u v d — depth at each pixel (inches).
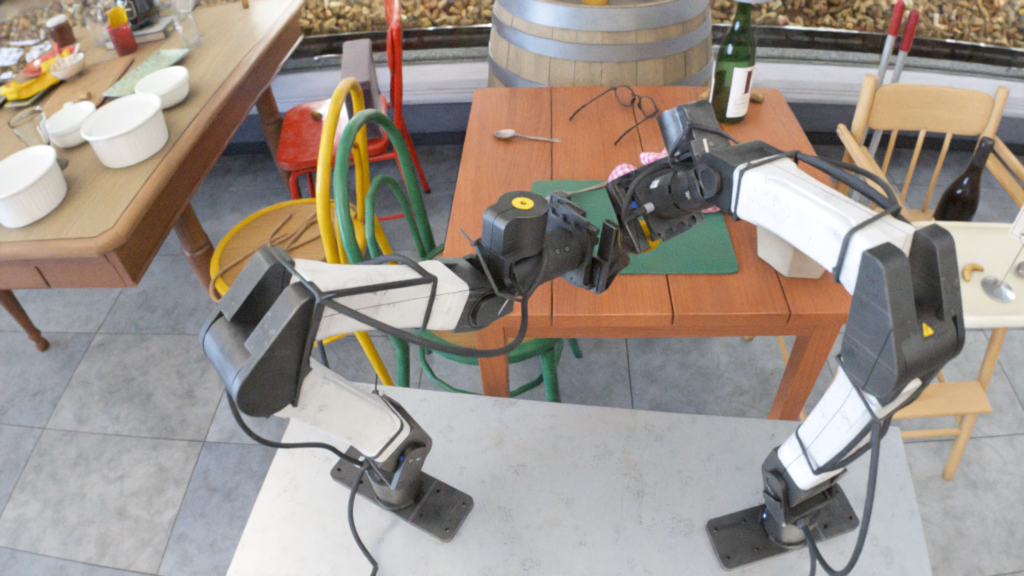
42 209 46.86
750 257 39.59
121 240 45.38
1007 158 46.68
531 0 57.68
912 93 46.67
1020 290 35.98
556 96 55.38
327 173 46.76
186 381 72.27
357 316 19.70
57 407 69.79
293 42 81.24
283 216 64.28
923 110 47.60
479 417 35.92
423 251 58.18
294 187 74.32
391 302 23.54
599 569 29.35
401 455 28.72
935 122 48.21
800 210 21.37
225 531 58.60
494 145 50.02
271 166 104.55
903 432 55.02
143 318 80.18
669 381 69.59
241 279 21.20
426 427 35.58
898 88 46.42
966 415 53.47
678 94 54.99
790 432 34.07
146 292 83.81
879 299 17.84
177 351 75.73
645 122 51.67
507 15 61.12
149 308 81.49
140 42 73.85
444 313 25.60
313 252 59.83
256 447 65.56
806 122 96.00
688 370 70.52
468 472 33.46
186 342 76.75
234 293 21.10
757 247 40.23
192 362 74.36
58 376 73.30
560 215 30.57
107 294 83.92
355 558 30.17
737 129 50.54
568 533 30.76
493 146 49.92
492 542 30.60
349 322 22.50
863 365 19.30
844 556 28.74
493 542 30.60
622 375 70.51
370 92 68.91
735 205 24.40
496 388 45.55
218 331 20.84
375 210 93.98
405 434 28.06
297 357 20.54
